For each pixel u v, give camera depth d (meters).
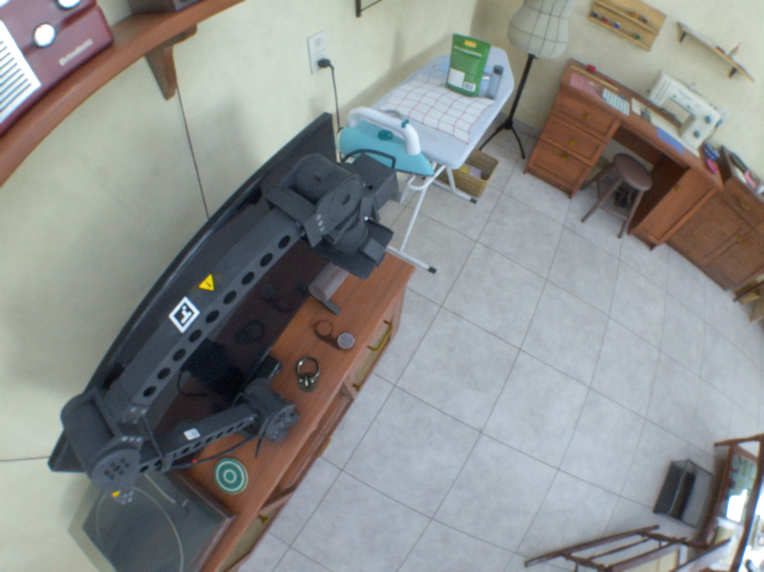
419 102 0.990
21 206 0.282
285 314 0.760
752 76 0.838
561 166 1.811
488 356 1.507
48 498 0.429
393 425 1.359
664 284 1.727
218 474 0.663
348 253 0.500
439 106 0.985
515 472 1.266
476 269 1.708
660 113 1.382
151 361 0.265
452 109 0.982
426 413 1.386
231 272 0.305
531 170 2.023
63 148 0.315
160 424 0.464
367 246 0.493
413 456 1.300
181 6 0.235
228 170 0.714
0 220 0.252
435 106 0.984
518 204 1.923
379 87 1.121
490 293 1.650
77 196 0.380
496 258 1.743
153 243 0.603
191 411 0.548
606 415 1.372
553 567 1.039
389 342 1.385
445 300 1.625
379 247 0.505
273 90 0.692
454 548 1.111
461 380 1.454
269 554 1.059
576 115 1.481
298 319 0.863
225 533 0.600
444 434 1.346
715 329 1.590
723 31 0.795
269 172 0.464
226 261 0.310
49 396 0.427
